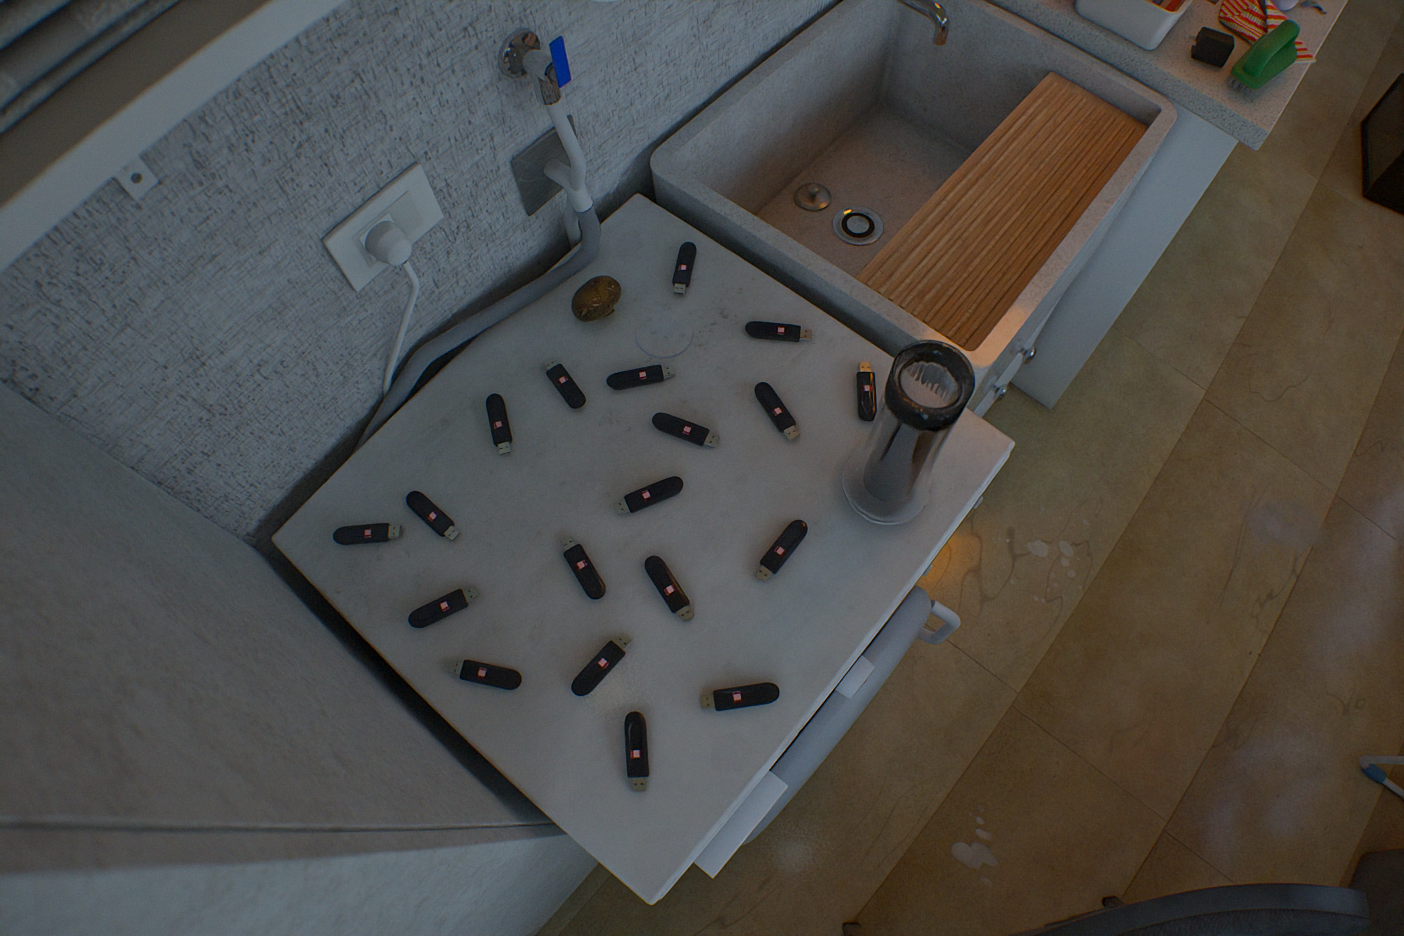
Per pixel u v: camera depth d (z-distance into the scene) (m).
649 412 0.898
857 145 1.382
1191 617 1.658
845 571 0.828
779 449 0.880
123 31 0.294
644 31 0.876
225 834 0.282
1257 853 1.462
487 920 0.818
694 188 0.996
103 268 0.536
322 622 0.829
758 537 0.842
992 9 1.144
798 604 0.815
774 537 0.842
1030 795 1.524
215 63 0.302
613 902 1.453
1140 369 1.895
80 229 0.503
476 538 0.842
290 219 0.659
